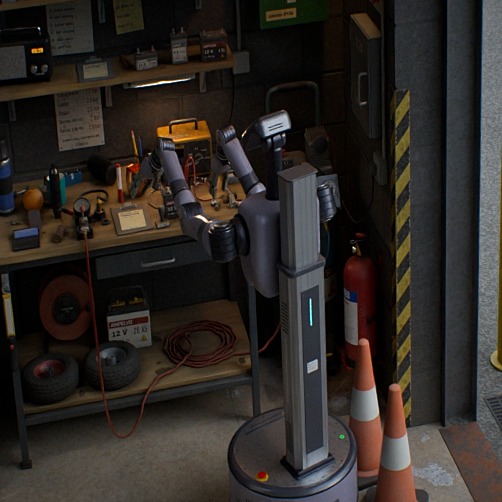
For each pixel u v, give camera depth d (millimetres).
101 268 5333
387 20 5122
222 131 5202
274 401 5838
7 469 5551
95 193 5652
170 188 5082
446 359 5554
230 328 5920
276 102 5933
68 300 5789
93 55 5697
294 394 4780
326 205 4862
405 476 5001
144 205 5509
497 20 9855
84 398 5544
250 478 4894
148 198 5573
